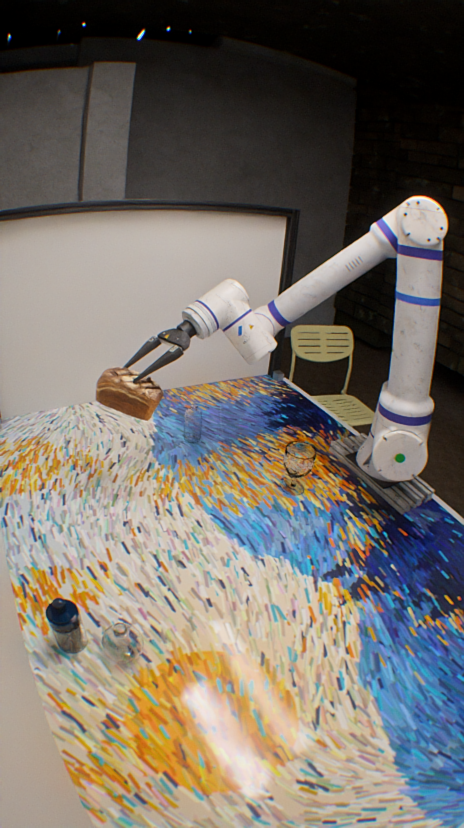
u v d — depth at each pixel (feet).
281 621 2.971
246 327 3.684
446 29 3.305
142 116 9.559
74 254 4.514
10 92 6.085
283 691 2.446
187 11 5.215
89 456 4.584
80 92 6.830
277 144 11.631
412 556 3.559
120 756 1.946
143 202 4.419
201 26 6.142
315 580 3.330
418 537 3.776
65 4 4.075
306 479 4.506
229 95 10.071
